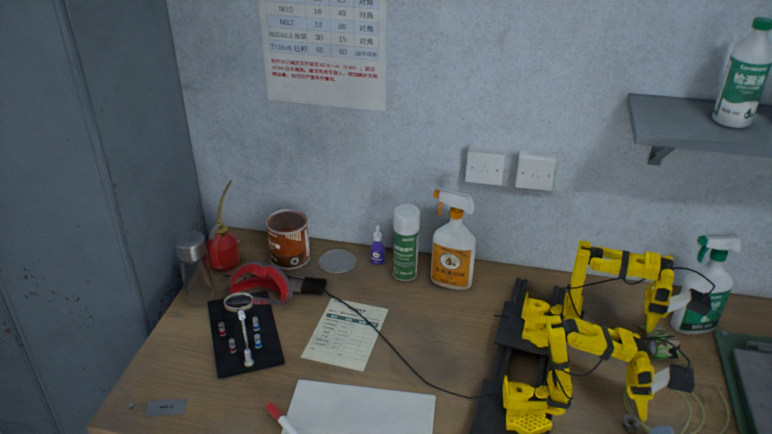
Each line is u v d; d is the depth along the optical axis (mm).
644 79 1464
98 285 1651
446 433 1366
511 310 1609
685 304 1349
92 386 1895
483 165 1627
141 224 1619
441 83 1572
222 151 1819
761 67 1268
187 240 1601
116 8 1414
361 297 1704
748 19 1353
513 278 1762
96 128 1400
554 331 1205
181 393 1453
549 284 1742
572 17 1426
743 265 1664
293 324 1625
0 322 1823
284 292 1657
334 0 1516
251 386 1468
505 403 1311
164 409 1416
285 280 1662
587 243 1410
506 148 1628
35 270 1672
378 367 1512
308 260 1822
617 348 1214
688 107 1424
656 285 1357
